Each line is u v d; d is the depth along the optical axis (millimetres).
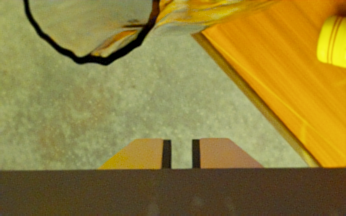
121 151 181
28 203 105
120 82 1605
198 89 1537
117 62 1596
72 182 110
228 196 106
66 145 1701
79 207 103
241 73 521
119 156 177
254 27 509
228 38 518
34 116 1715
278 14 500
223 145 183
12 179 112
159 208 103
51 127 1704
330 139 507
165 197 106
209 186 108
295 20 496
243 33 513
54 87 1674
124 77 1598
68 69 1648
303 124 512
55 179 111
